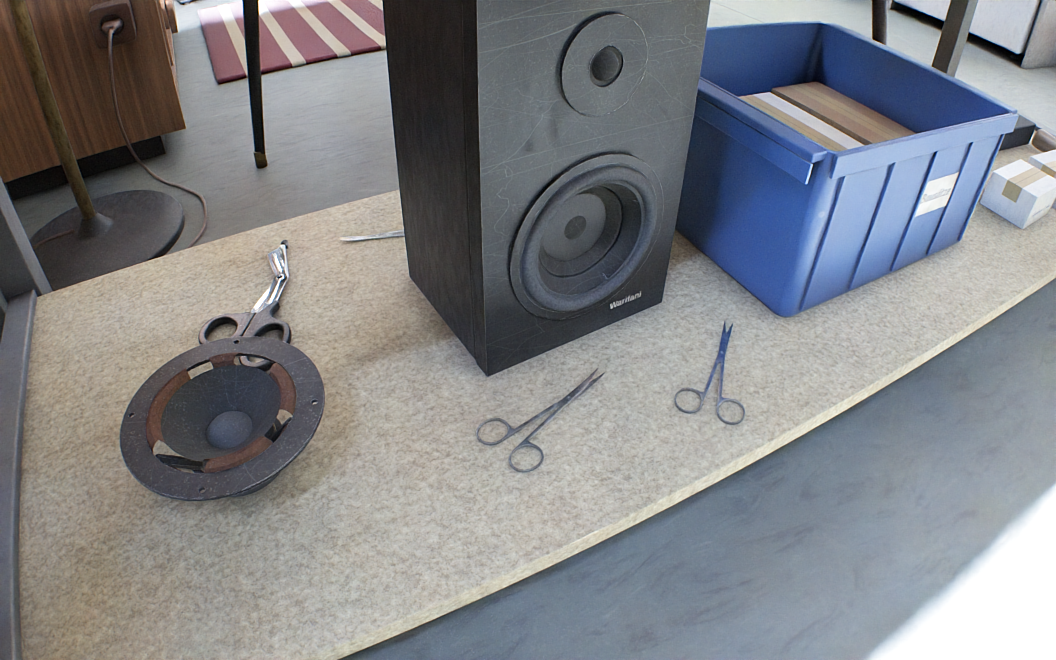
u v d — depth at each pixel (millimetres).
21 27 656
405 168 521
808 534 579
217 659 340
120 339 538
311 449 462
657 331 572
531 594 532
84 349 526
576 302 521
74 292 585
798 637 503
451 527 421
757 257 589
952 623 505
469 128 396
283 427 415
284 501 428
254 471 379
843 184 497
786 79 815
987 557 553
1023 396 717
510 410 499
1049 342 797
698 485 462
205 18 1779
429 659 484
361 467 453
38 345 526
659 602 529
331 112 1234
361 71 1408
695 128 607
